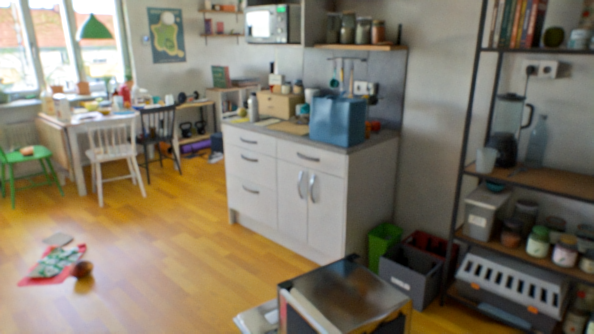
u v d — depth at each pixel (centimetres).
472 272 211.0
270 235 299.4
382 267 234.4
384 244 242.4
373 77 264.6
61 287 243.7
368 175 241.9
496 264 202.6
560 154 200.5
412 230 273.4
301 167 248.7
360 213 245.1
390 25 248.2
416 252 241.1
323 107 229.1
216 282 248.8
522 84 204.9
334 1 271.8
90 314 220.3
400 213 276.9
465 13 215.8
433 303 229.8
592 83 184.6
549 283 186.9
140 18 480.3
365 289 149.4
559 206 206.5
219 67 548.5
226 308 225.3
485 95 218.8
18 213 343.9
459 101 229.6
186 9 522.1
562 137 198.2
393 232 260.9
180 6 514.9
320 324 132.9
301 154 245.9
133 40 479.9
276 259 274.4
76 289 241.8
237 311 222.9
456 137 236.0
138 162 480.9
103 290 240.9
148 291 240.1
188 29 530.6
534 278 191.1
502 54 204.8
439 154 246.1
